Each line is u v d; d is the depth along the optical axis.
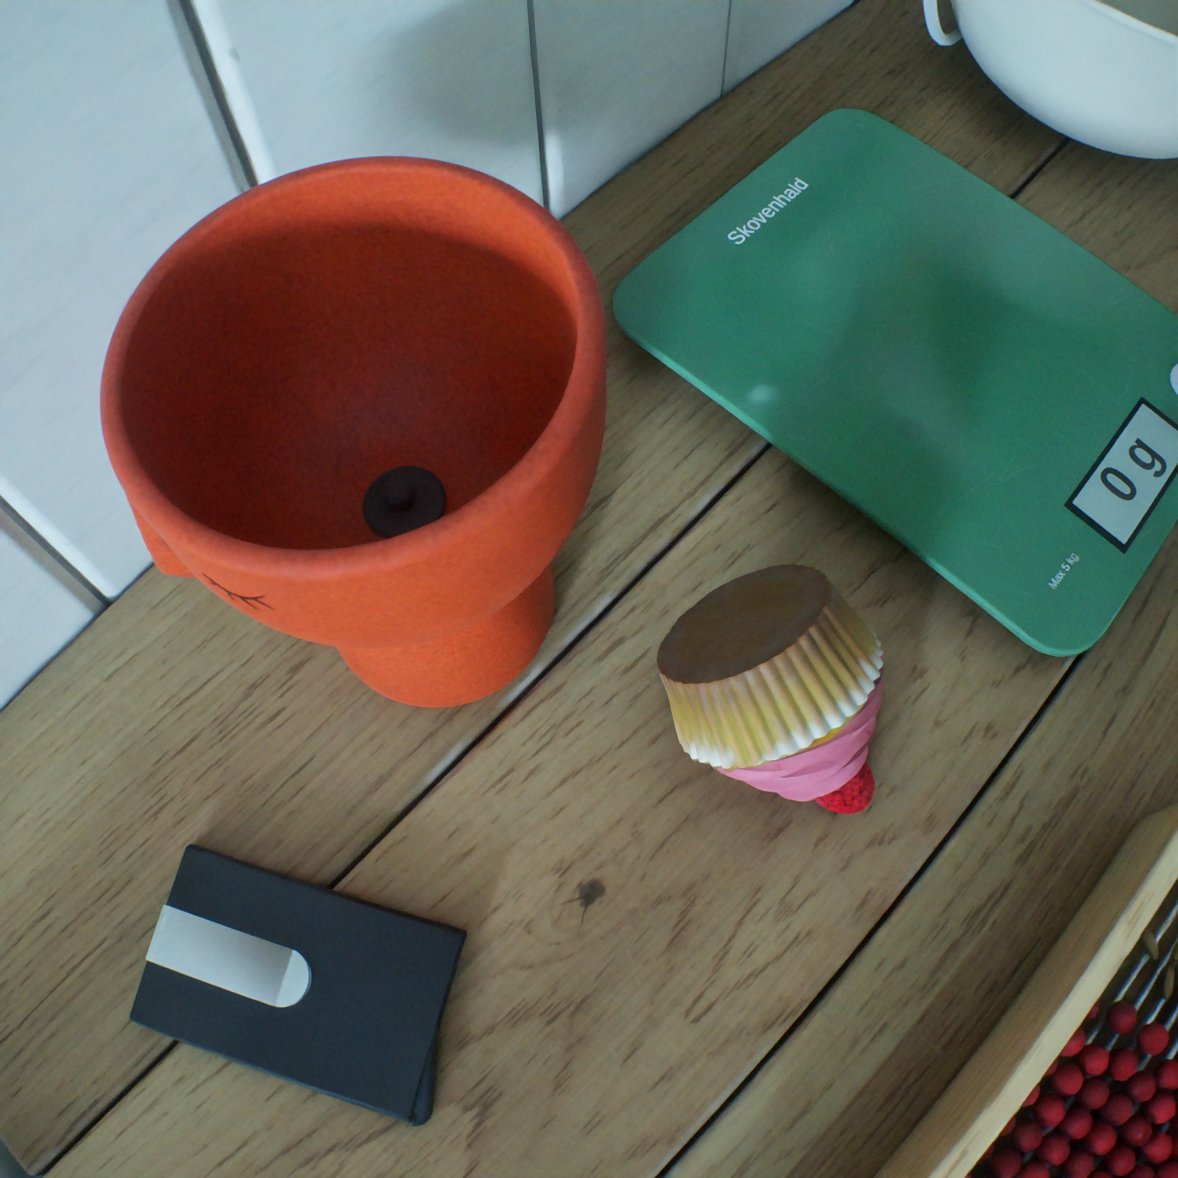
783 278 0.386
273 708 0.344
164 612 0.358
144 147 0.248
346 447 0.298
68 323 0.268
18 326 0.254
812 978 0.306
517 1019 0.304
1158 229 0.425
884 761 0.333
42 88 0.211
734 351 0.373
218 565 0.201
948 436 0.358
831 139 0.417
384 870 0.322
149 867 0.323
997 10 0.384
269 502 0.282
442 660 0.313
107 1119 0.290
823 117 0.423
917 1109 0.289
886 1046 0.297
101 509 0.329
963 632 0.350
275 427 0.286
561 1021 0.303
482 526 0.203
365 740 0.339
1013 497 0.348
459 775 0.334
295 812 0.330
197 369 0.257
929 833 0.323
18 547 0.309
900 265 0.389
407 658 0.311
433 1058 0.295
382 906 0.312
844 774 0.303
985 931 0.310
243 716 0.343
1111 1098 0.270
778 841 0.324
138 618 0.358
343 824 0.328
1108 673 0.343
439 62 0.312
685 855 0.323
